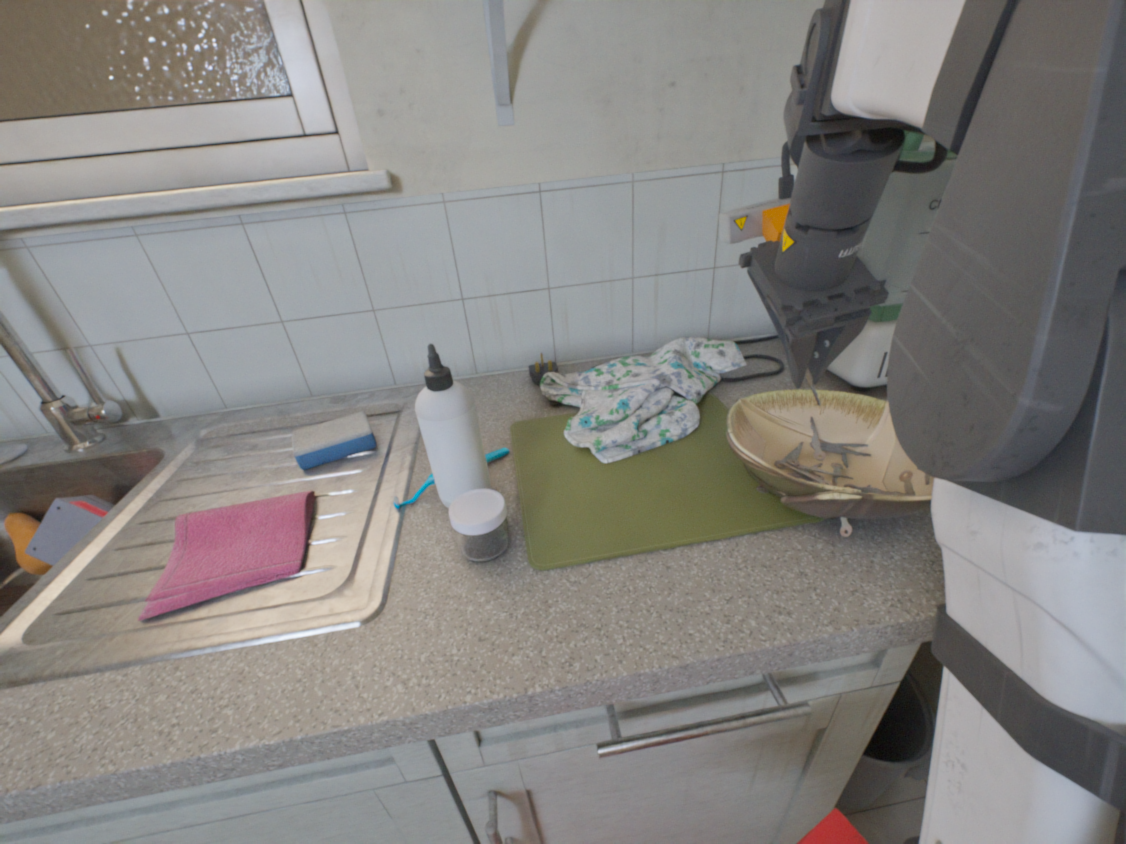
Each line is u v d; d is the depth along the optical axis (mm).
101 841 448
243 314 764
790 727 535
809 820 701
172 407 826
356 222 720
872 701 531
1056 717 108
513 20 631
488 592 439
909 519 472
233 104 723
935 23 172
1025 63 98
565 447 631
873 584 411
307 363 820
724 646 373
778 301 381
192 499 616
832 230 332
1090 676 104
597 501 531
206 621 436
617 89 687
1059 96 89
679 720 490
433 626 413
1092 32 83
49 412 711
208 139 740
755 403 579
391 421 754
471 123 683
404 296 786
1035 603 110
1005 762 125
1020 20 100
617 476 567
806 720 532
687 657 368
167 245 700
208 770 346
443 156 699
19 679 399
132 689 386
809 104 276
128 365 779
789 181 419
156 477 658
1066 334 91
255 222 701
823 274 361
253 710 362
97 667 403
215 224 695
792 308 375
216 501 608
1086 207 86
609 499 532
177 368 793
